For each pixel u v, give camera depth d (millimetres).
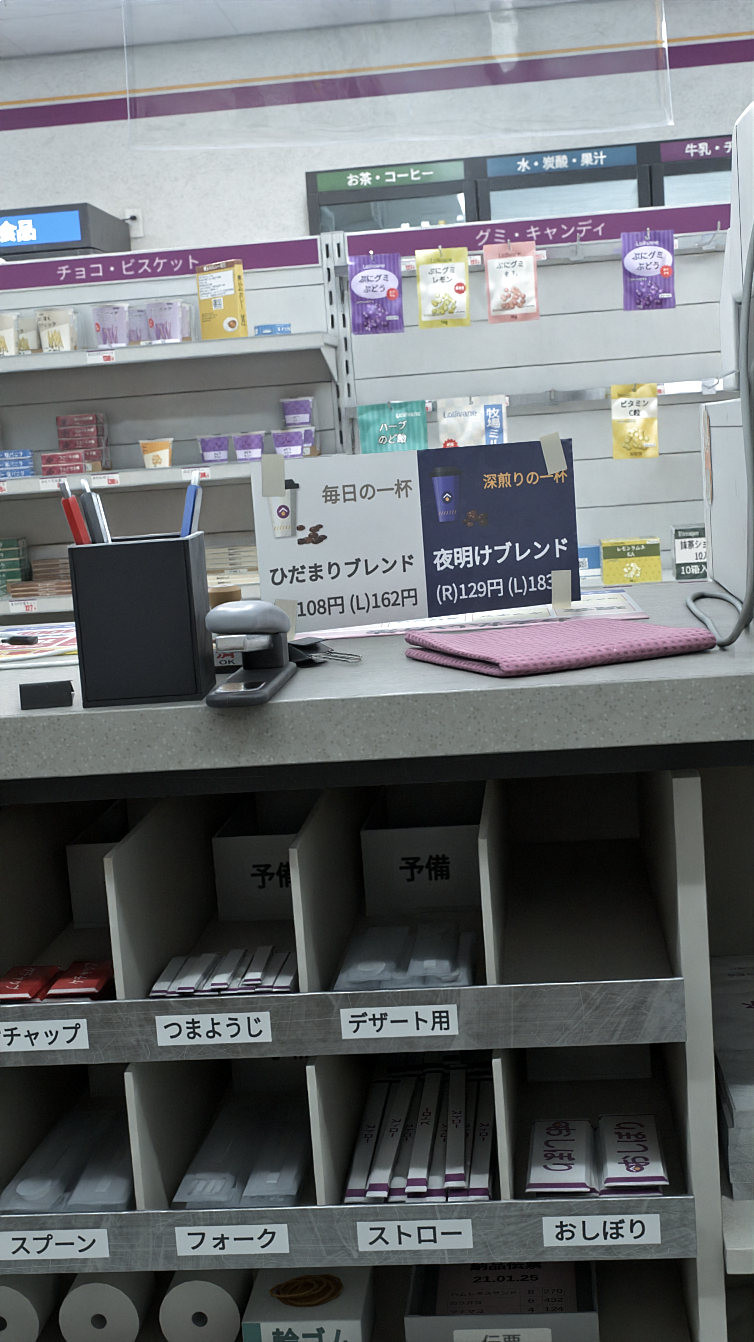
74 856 1410
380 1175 1171
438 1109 1299
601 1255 1118
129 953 1145
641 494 3740
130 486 3840
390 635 1353
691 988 1106
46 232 6736
